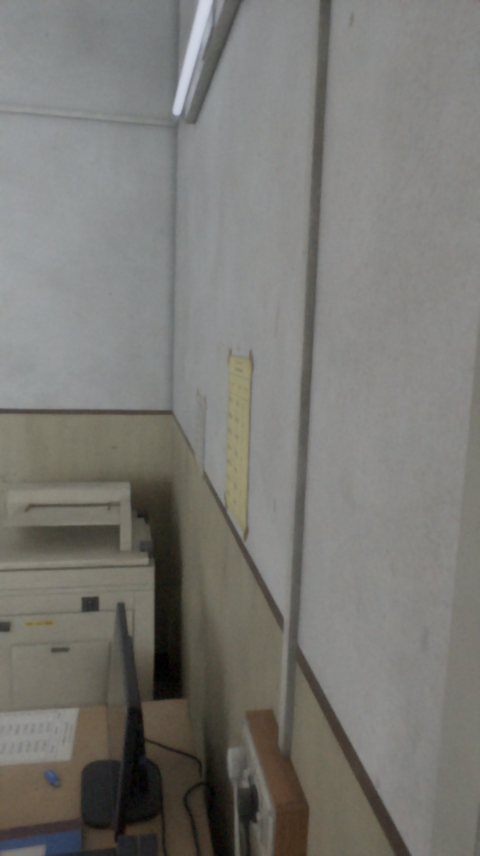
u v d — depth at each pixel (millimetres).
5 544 2337
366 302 622
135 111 2766
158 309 2919
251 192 1180
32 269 2794
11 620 2197
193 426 2115
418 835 508
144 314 2911
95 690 2281
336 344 708
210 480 1705
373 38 608
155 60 2747
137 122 2762
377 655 591
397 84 554
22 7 2624
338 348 702
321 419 760
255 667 1123
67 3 2651
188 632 2235
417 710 511
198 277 1997
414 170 521
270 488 1018
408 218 531
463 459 444
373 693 600
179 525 2601
